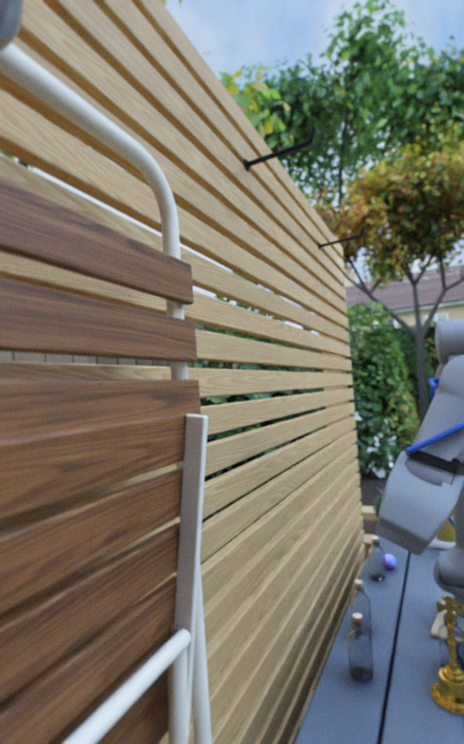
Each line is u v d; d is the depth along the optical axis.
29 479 0.245
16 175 0.342
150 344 0.357
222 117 0.710
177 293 0.400
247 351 0.735
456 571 0.760
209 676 0.551
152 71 0.529
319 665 0.987
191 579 0.395
